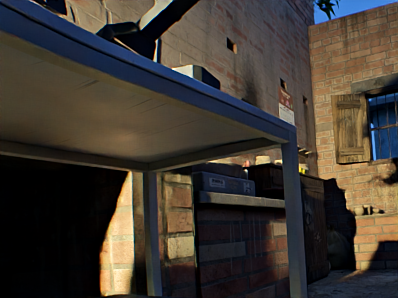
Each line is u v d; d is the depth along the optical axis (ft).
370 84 12.686
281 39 11.387
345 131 12.452
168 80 1.386
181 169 3.872
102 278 3.355
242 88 8.987
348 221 12.775
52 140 1.985
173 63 6.727
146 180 2.798
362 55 12.848
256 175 7.473
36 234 3.773
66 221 3.602
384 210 12.326
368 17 12.828
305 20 13.555
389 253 10.543
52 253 3.667
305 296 2.200
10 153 1.972
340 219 12.891
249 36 9.531
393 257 10.494
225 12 8.506
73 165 3.500
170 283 3.581
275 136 2.077
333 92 13.205
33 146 2.044
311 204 9.206
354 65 12.946
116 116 1.719
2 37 0.959
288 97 11.449
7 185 4.036
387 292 6.900
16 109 1.559
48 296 3.657
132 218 3.226
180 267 3.734
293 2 12.558
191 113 1.803
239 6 9.137
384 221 10.634
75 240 3.546
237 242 4.910
